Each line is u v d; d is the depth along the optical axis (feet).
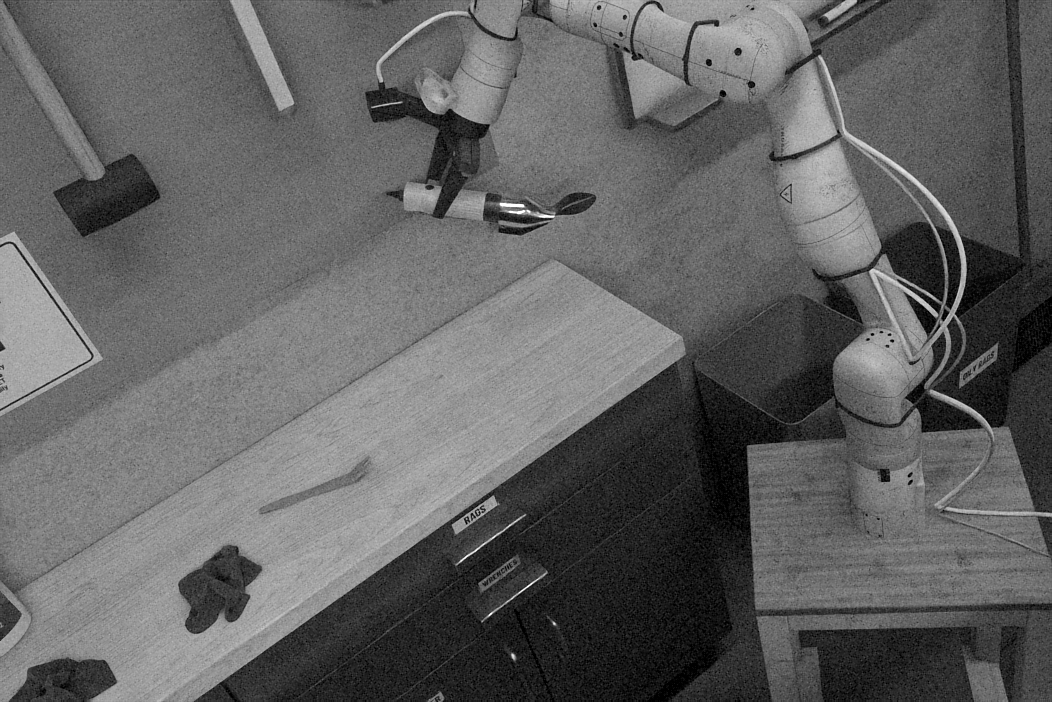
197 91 4.294
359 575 4.519
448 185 4.519
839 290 7.468
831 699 5.764
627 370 4.988
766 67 3.553
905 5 6.693
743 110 6.265
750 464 5.210
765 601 4.598
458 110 4.362
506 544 5.127
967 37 7.208
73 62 3.986
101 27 3.989
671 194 6.225
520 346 5.325
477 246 5.550
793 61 3.663
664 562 5.996
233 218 4.622
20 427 4.487
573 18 3.957
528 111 5.360
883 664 5.846
